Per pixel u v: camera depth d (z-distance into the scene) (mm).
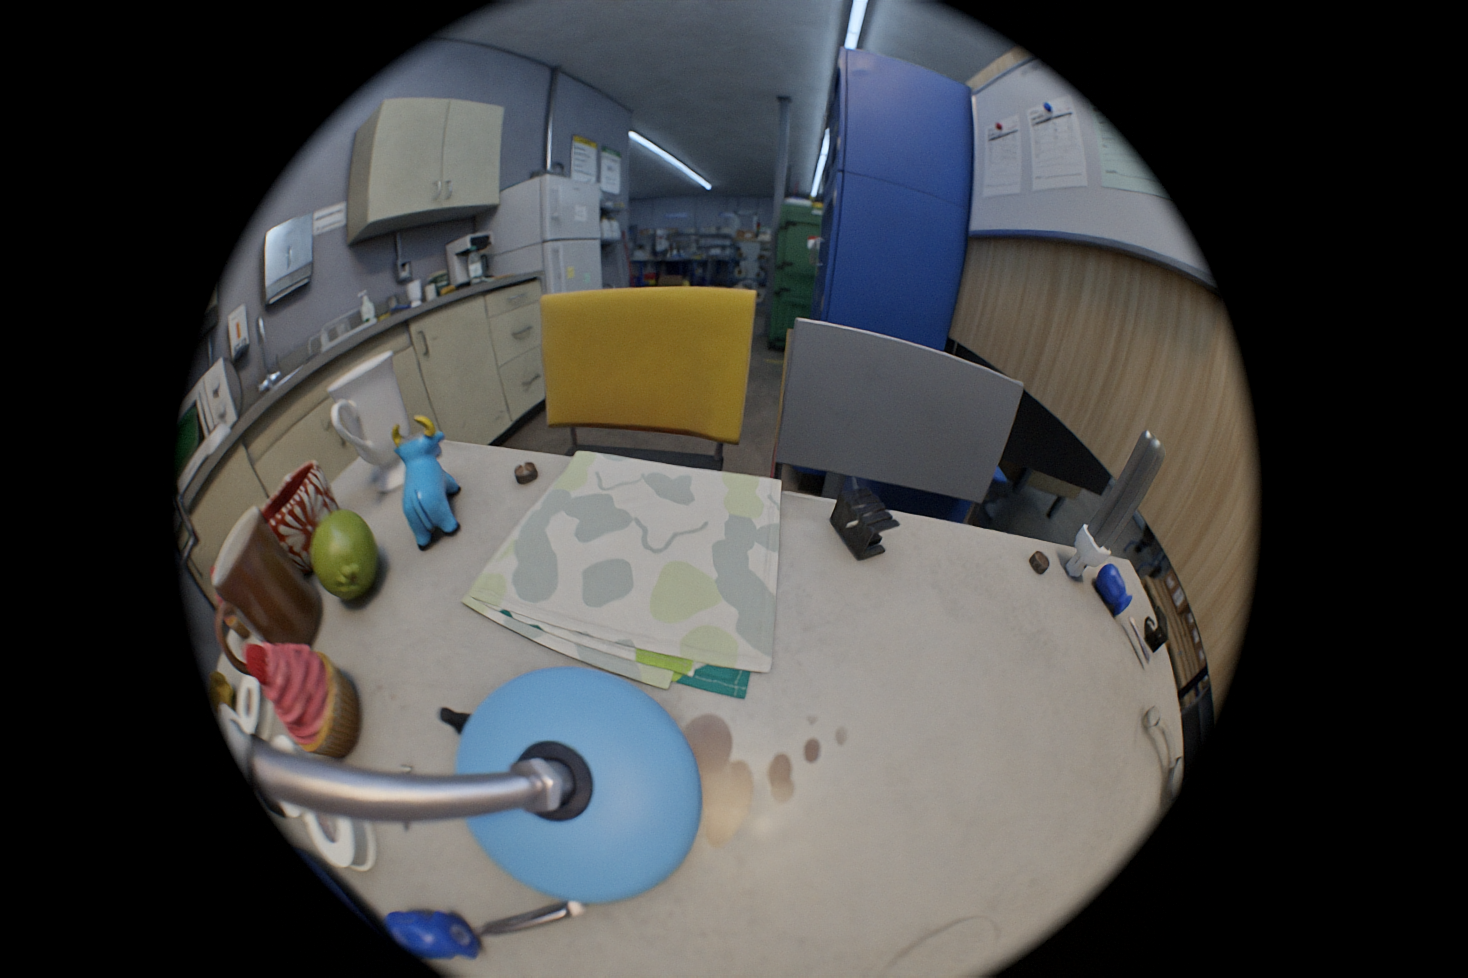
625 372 692
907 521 228
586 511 216
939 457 464
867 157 566
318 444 538
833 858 76
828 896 61
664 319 619
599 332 642
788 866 75
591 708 106
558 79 902
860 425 473
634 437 1729
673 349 655
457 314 1039
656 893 65
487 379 1360
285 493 129
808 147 2998
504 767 80
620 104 1738
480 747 84
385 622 134
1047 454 680
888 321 913
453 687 119
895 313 888
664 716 114
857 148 553
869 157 564
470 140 663
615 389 715
